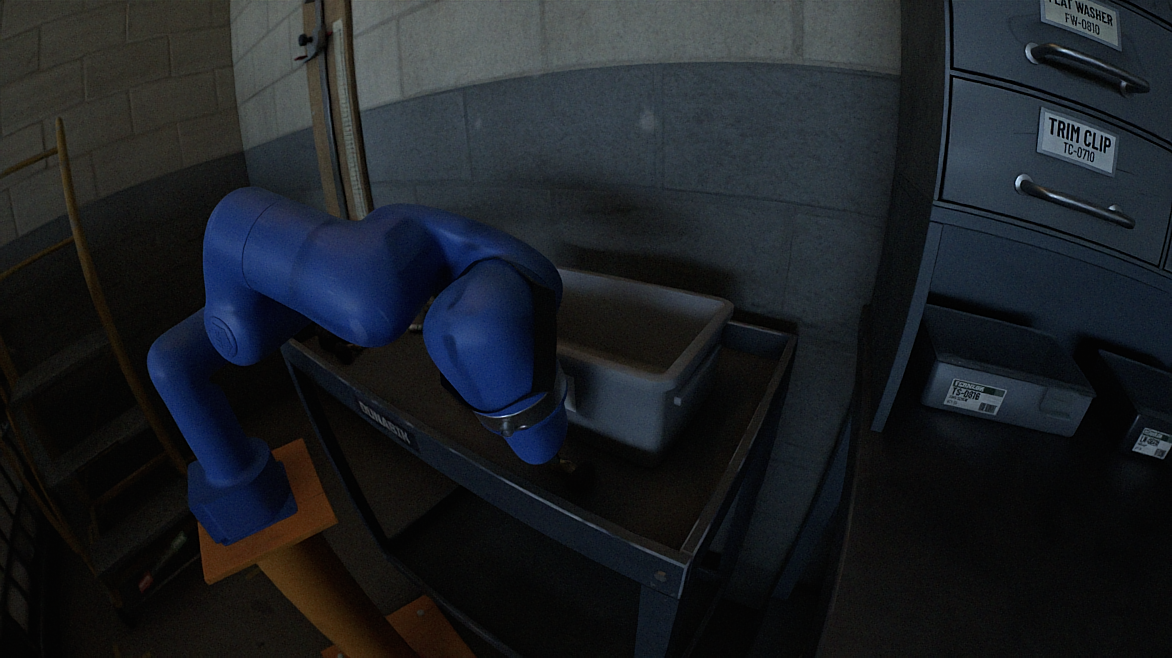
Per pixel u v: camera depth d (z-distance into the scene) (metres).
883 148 0.466
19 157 0.587
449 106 0.809
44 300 0.820
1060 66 0.141
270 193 0.283
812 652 0.186
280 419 1.760
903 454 0.302
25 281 0.727
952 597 0.182
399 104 0.880
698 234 0.666
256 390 1.799
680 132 0.607
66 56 0.623
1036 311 0.399
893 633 0.175
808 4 0.430
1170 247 0.123
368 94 0.920
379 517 1.301
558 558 0.998
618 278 0.583
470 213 0.904
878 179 0.487
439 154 0.879
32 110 0.575
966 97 0.195
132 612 0.737
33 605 0.438
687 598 0.350
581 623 0.835
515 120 0.745
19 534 0.560
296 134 1.182
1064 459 0.247
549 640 0.798
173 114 1.155
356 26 0.847
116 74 0.861
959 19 0.172
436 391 0.572
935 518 0.239
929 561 0.210
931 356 0.346
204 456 0.409
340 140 1.022
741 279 0.659
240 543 0.431
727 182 0.604
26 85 0.506
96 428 1.068
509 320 0.270
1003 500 0.234
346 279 0.260
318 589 0.545
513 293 0.281
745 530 0.744
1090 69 0.126
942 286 0.471
